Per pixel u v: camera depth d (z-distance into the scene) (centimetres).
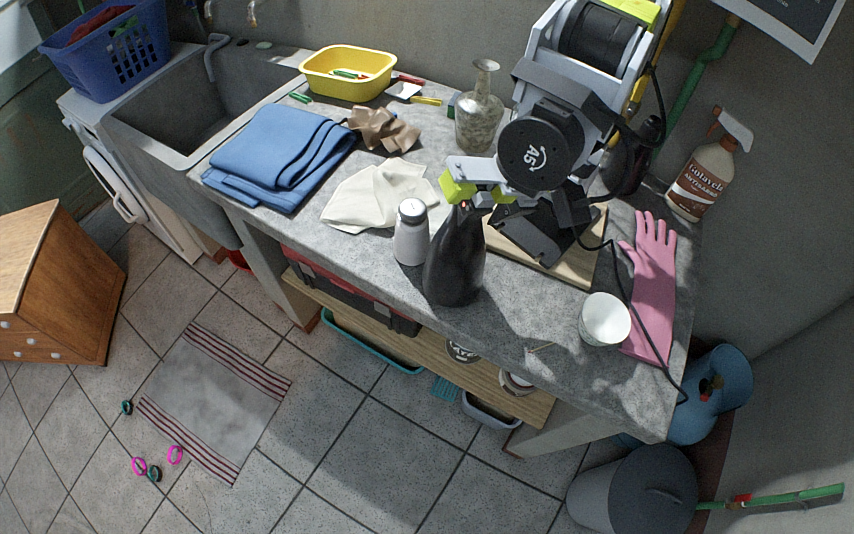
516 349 51.0
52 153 133.7
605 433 62.5
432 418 127.0
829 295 57.7
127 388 124.0
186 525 99.6
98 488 100.1
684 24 45.2
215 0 80.1
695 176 58.0
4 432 101.1
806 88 37.0
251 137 69.0
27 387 115.9
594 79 22.5
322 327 143.6
